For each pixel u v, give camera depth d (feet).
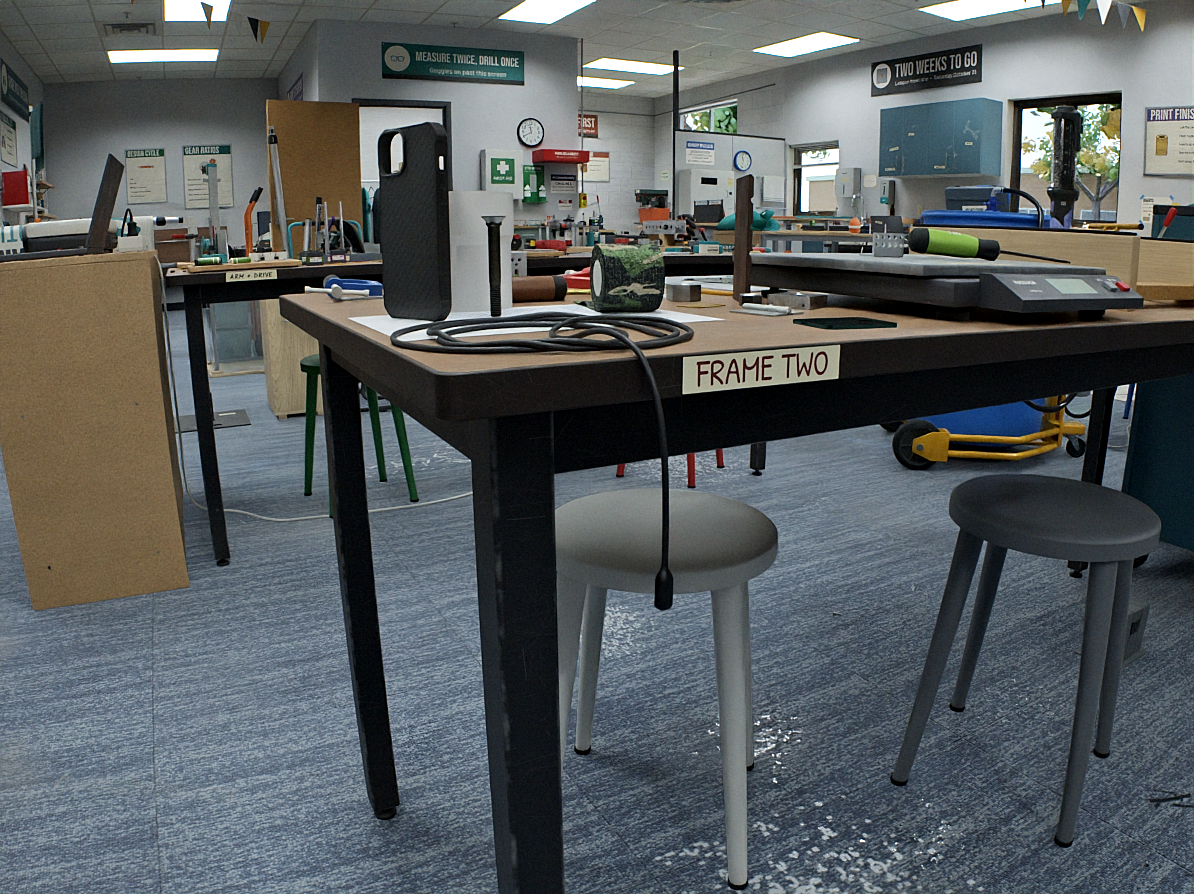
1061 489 3.796
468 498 8.407
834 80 29.517
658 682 4.932
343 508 3.265
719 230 14.368
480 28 25.753
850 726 4.413
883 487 8.684
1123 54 19.522
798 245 32.673
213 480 6.412
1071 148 4.903
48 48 22.738
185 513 7.877
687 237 9.427
